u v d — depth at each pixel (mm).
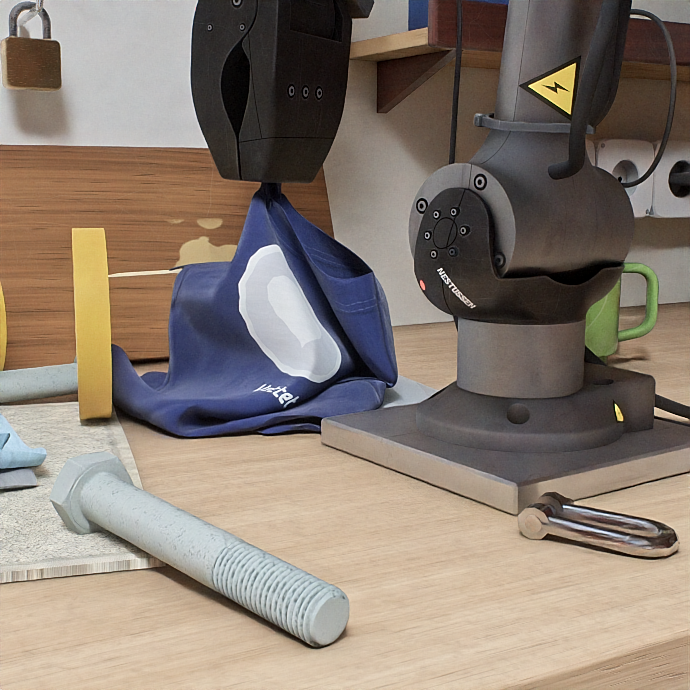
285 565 342
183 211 838
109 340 555
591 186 519
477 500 471
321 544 418
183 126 862
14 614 351
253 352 641
